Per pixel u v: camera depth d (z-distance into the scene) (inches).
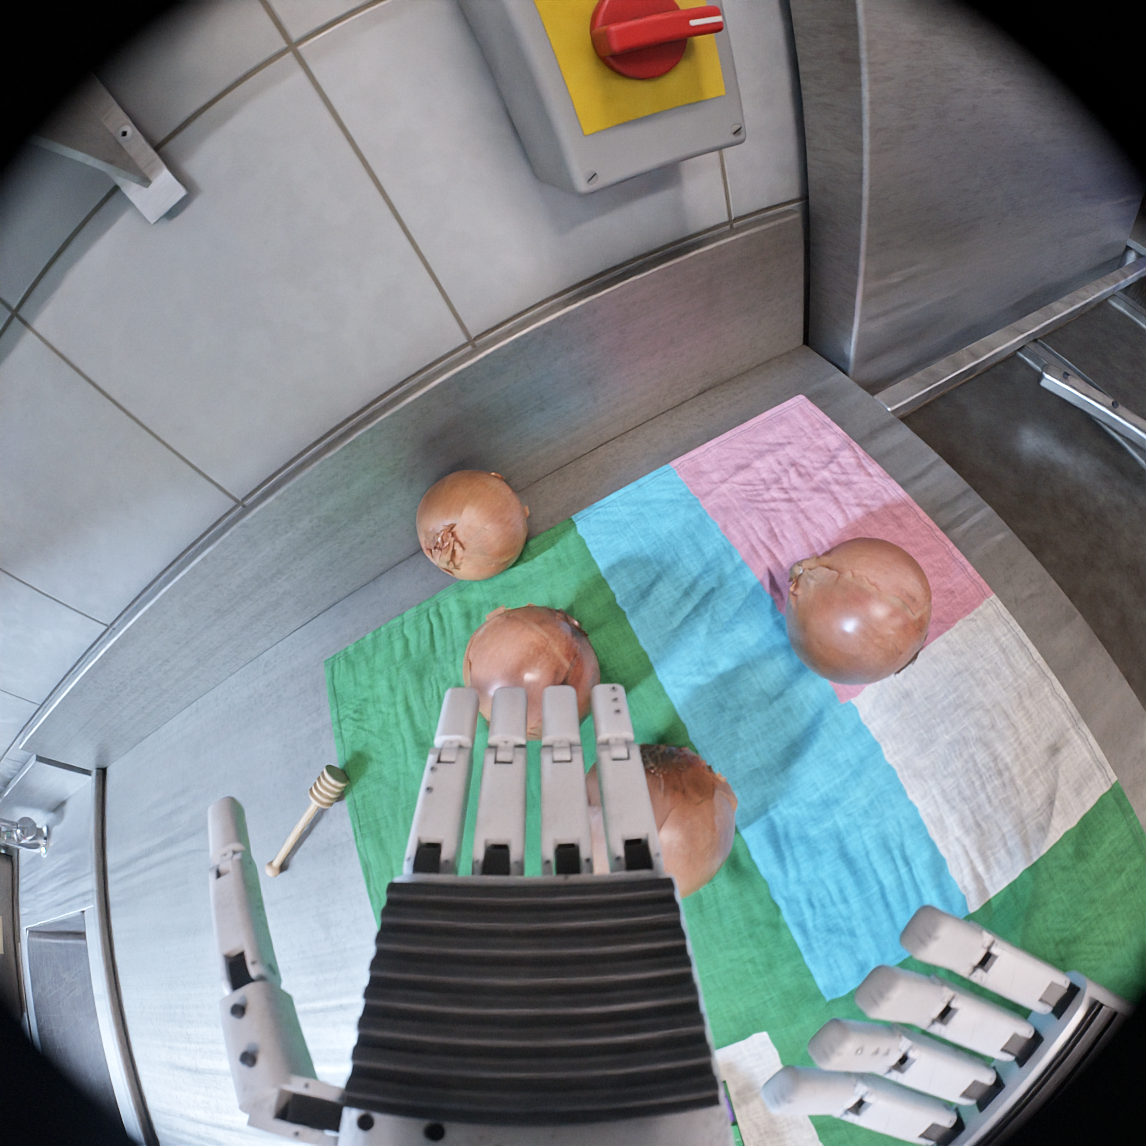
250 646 14.81
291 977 9.49
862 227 8.77
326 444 11.06
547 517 13.66
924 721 8.10
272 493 10.99
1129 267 10.31
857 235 9.09
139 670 13.09
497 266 9.56
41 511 8.15
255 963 3.38
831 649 7.41
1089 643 7.14
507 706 7.05
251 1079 2.19
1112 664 6.69
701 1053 2.53
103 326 6.35
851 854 7.52
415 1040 2.64
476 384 11.06
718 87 5.37
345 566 13.97
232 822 5.27
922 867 6.87
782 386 13.17
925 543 9.66
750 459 12.31
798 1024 6.25
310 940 9.92
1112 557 10.13
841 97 6.33
